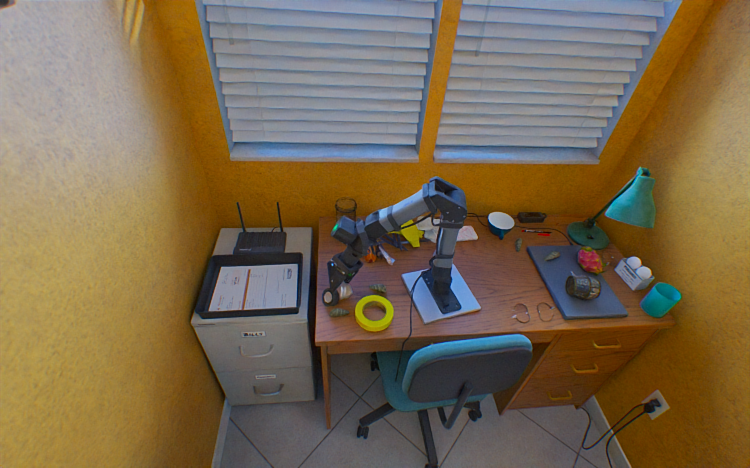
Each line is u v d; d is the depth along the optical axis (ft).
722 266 3.863
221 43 3.850
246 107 4.354
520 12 3.952
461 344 3.260
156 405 3.350
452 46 3.953
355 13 3.728
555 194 5.521
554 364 4.725
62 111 2.246
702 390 4.095
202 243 4.562
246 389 5.126
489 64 4.211
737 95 3.695
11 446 1.862
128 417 2.902
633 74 4.526
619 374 5.300
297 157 4.585
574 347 4.467
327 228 4.974
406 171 4.973
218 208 5.069
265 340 4.362
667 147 4.482
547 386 5.173
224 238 4.968
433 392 3.595
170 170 3.706
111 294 2.707
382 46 4.063
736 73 3.702
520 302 4.287
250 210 5.147
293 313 4.144
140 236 3.119
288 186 4.943
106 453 2.621
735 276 3.739
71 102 2.324
